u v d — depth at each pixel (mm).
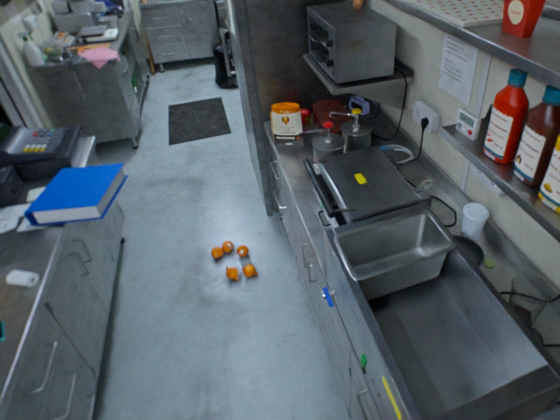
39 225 1608
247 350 1948
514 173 939
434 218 1189
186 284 2283
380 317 1113
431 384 957
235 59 2559
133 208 2845
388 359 827
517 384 783
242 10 1907
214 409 1721
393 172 1498
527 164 888
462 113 1079
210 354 1930
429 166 1790
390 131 2118
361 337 969
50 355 1363
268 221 2733
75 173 1787
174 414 1705
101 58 3021
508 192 907
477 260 1328
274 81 2156
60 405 1363
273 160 2325
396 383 786
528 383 785
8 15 2779
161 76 4957
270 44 2042
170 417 1695
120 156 3421
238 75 2581
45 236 1556
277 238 2597
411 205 1358
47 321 1387
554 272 1199
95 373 1673
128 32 3957
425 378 970
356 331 1009
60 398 1372
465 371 984
